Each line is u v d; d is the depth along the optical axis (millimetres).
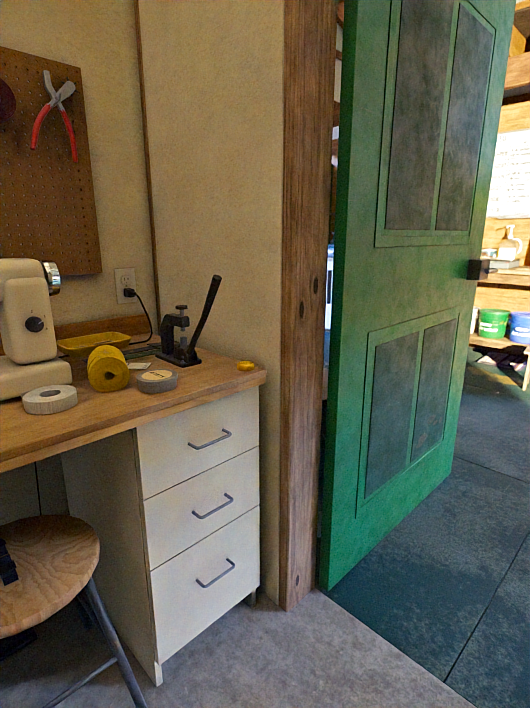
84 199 1216
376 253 1156
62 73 1114
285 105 917
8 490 1248
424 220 1314
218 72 1043
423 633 1221
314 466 1230
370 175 1063
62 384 918
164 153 1271
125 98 1267
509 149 3759
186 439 956
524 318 3480
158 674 1069
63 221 1187
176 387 939
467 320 1770
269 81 936
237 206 1088
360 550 1461
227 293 1187
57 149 1164
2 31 1028
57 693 1061
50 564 877
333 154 5064
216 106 1071
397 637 1209
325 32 918
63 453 1264
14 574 837
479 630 1231
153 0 1168
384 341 1288
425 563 1482
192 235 1251
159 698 1049
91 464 1097
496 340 3660
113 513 1050
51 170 1140
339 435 1206
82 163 1193
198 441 983
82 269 1251
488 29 1376
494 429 2505
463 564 1477
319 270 1066
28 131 1085
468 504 1807
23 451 684
